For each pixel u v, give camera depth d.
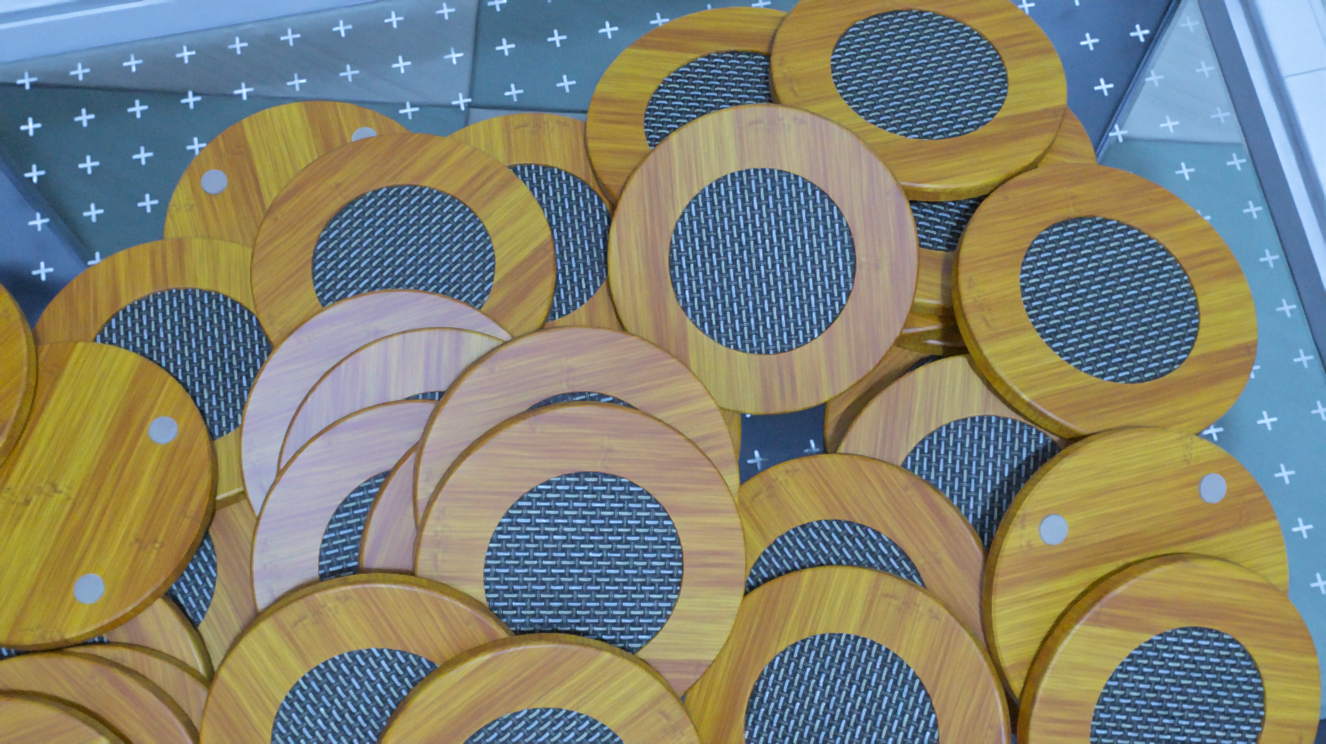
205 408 0.577
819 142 0.565
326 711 0.516
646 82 0.618
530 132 0.620
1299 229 0.608
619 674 0.516
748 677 0.548
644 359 0.544
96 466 0.552
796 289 0.576
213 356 0.586
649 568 0.536
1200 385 0.557
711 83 0.617
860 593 0.537
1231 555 0.543
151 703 0.524
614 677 0.516
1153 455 0.533
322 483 0.539
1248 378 0.562
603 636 0.536
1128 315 0.565
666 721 0.523
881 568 0.545
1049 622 0.528
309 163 0.604
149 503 0.546
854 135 0.563
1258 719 0.544
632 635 0.539
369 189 0.601
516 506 0.525
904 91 0.598
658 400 0.545
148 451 0.554
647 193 0.575
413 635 0.512
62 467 0.552
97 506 0.546
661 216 0.576
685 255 0.579
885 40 0.611
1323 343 0.605
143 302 0.593
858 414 0.593
